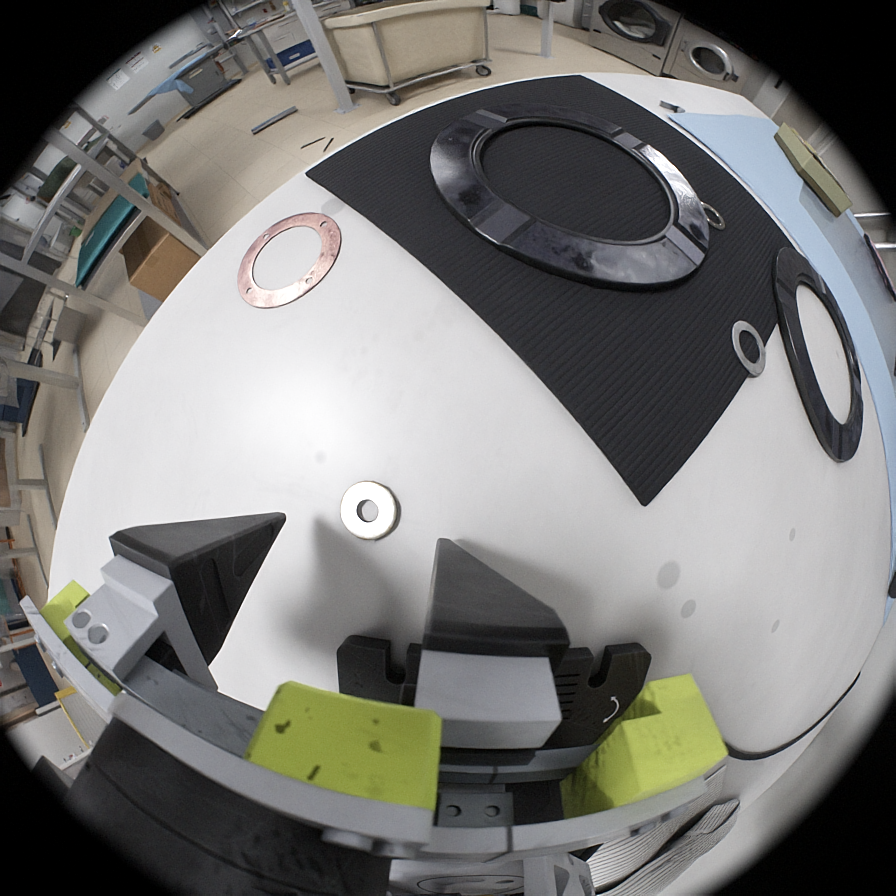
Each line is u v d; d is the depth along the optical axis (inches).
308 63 50.19
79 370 48.74
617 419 4.63
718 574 4.49
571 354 4.72
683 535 4.61
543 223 4.64
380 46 24.28
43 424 52.62
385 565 5.02
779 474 4.39
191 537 2.81
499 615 2.39
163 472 5.50
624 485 4.74
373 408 5.12
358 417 5.14
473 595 2.73
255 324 5.39
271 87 50.23
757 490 4.46
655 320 4.61
